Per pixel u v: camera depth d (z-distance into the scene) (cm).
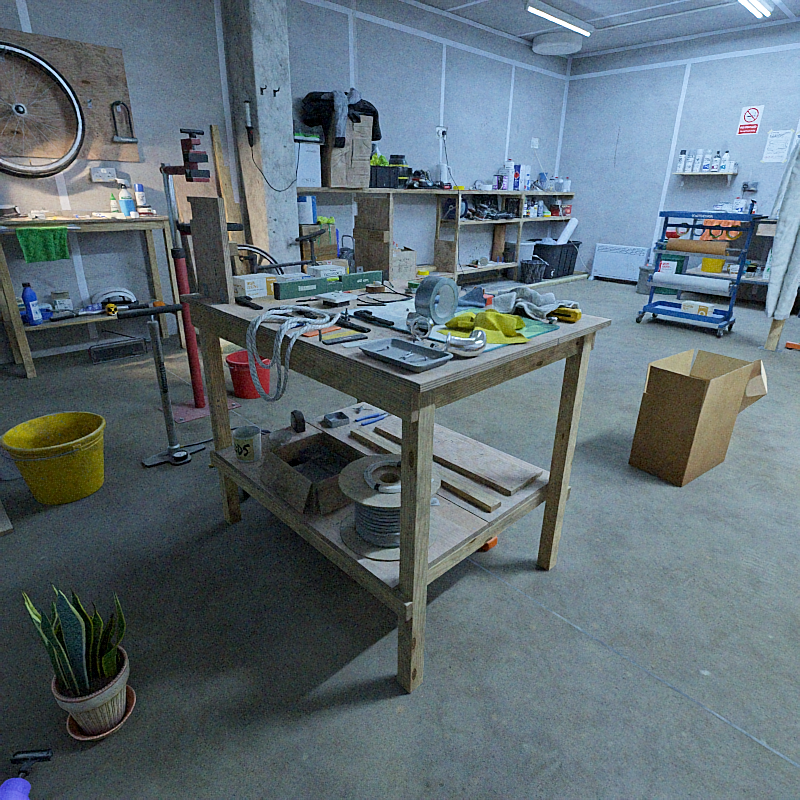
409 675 119.3
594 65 641.3
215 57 371.1
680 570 162.9
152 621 140.0
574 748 110.3
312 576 157.3
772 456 235.3
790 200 353.9
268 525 180.4
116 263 363.9
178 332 368.8
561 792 102.1
